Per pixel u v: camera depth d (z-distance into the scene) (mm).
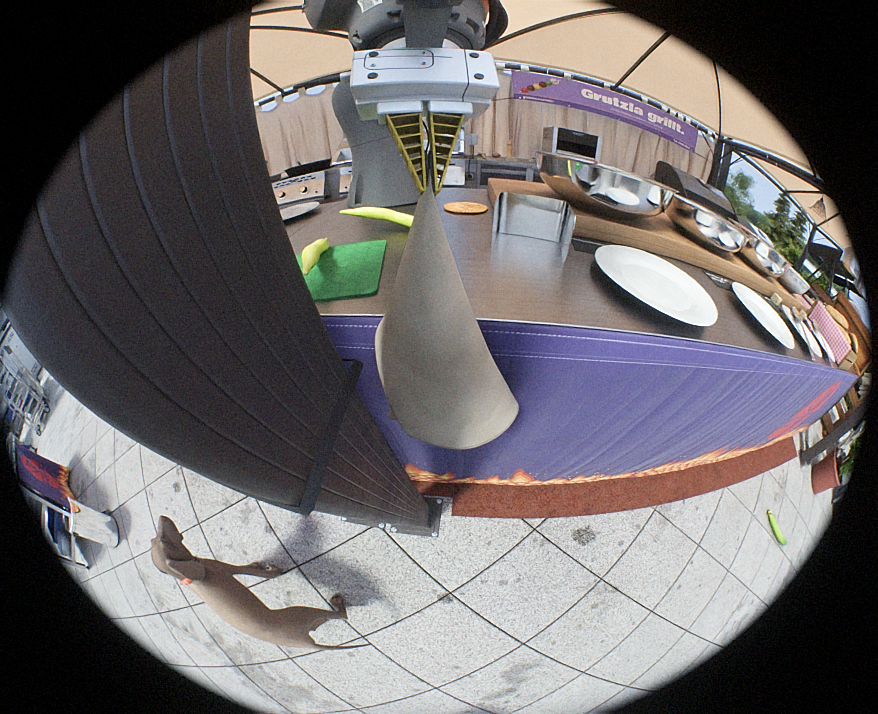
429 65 74
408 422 311
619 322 261
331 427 129
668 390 321
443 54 69
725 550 440
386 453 247
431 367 220
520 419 424
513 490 902
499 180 609
